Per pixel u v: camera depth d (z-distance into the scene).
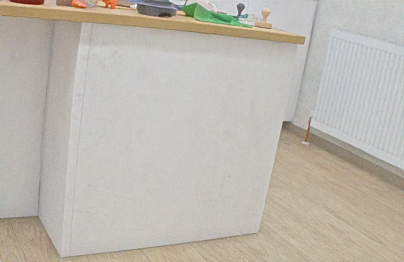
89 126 1.440
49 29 1.568
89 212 1.526
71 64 1.404
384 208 2.357
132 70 1.454
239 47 1.615
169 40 1.483
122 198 1.571
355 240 1.978
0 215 1.673
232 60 1.617
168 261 1.619
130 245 1.642
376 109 2.696
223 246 1.776
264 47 1.664
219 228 1.815
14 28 1.510
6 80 1.548
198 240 1.783
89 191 1.504
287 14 3.097
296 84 3.310
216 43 1.567
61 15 1.278
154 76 1.496
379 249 1.929
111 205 1.558
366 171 2.863
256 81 1.691
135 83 1.472
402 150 2.549
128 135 1.513
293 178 2.564
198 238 1.780
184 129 1.607
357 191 2.526
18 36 1.524
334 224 2.099
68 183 1.461
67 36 1.440
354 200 2.400
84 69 1.379
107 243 1.594
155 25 1.422
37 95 1.616
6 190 1.658
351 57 2.847
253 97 1.706
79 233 1.531
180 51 1.513
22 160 1.657
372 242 1.982
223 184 1.759
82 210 1.512
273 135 1.804
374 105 2.712
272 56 1.692
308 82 3.282
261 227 1.970
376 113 2.700
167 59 1.500
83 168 1.471
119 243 1.617
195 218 1.744
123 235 1.616
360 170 2.868
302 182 2.529
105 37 1.381
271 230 1.958
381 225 2.158
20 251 1.509
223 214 1.803
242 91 1.675
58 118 1.511
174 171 1.638
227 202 1.794
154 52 1.471
